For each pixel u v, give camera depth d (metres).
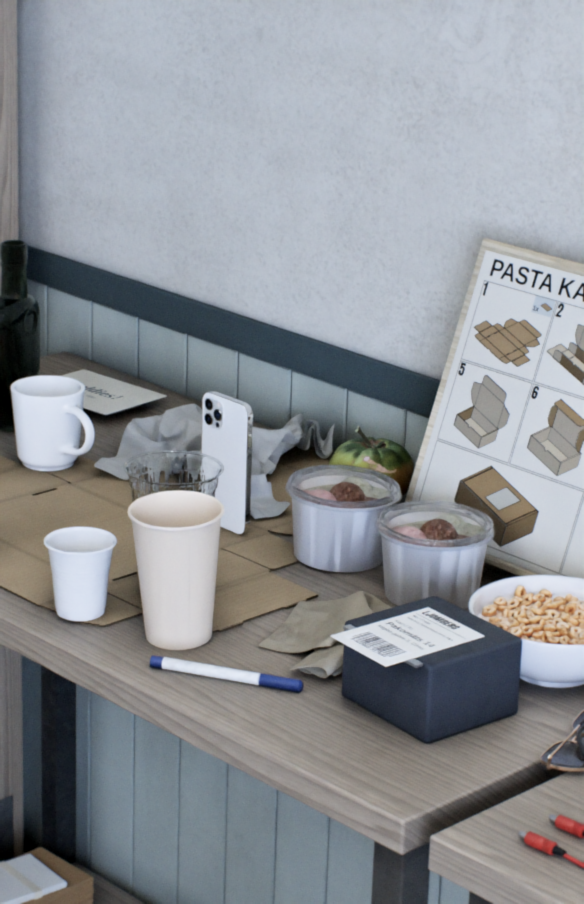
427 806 1.865
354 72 2.547
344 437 2.683
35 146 3.002
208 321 2.809
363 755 1.947
